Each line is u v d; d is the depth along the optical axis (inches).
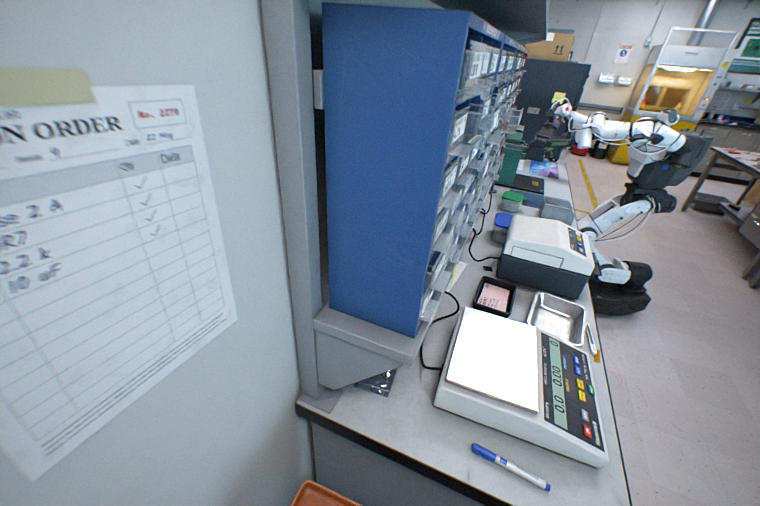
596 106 248.27
